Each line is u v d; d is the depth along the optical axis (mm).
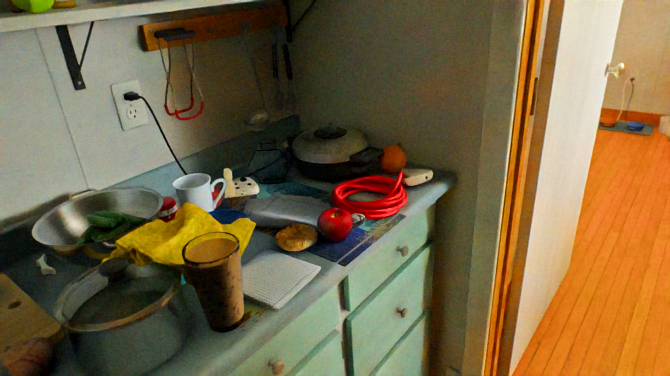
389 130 1345
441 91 1191
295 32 1432
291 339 869
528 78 1088
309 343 922
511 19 1000
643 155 3269
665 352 1675
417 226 1202
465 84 1142
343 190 1128
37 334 732
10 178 926
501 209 1197
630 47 3728
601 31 1449
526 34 1017
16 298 821
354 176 1254
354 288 1015
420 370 1480
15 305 816
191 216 772
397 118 1311
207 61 1226
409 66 1222
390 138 1354
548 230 1524
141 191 995
